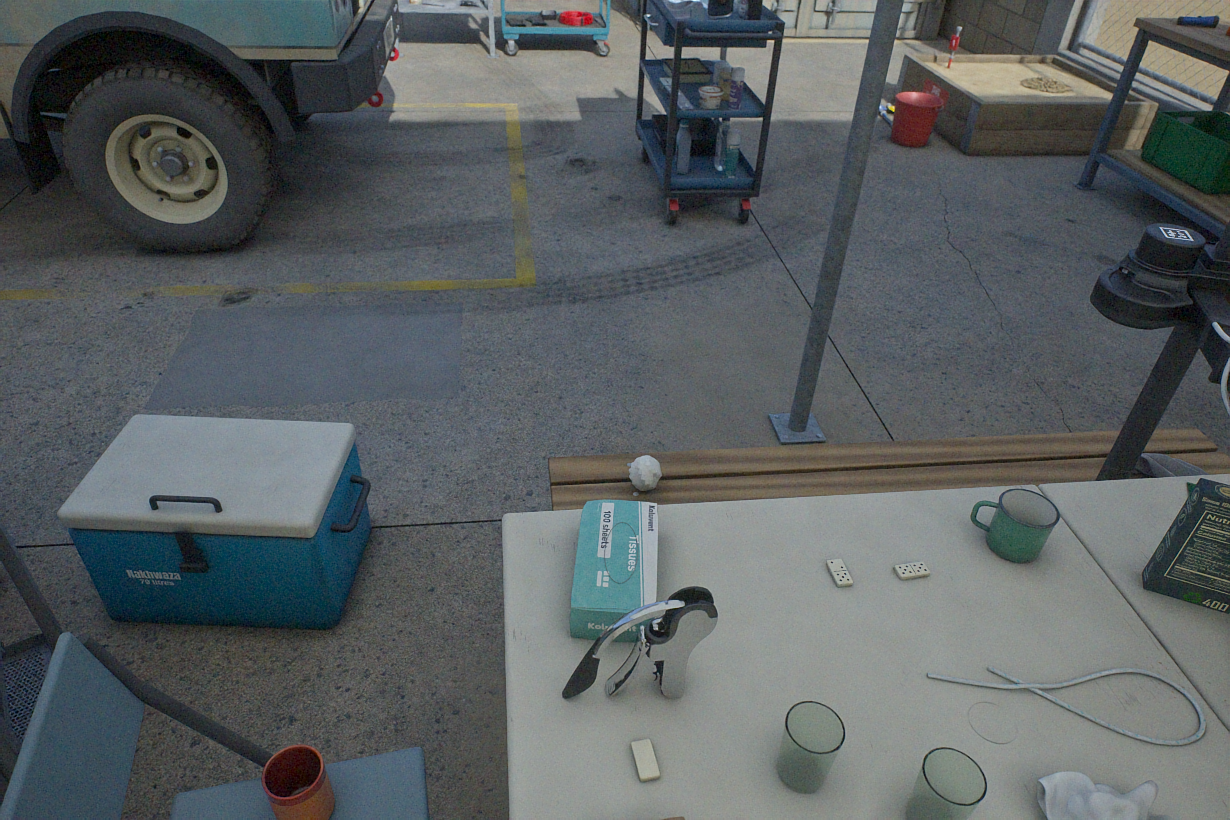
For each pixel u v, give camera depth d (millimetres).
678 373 2973
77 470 2449
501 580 2172
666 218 4043
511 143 4800
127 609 1992
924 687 1078
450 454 2570
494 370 2945
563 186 4317
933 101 5008
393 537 2280
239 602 1968
